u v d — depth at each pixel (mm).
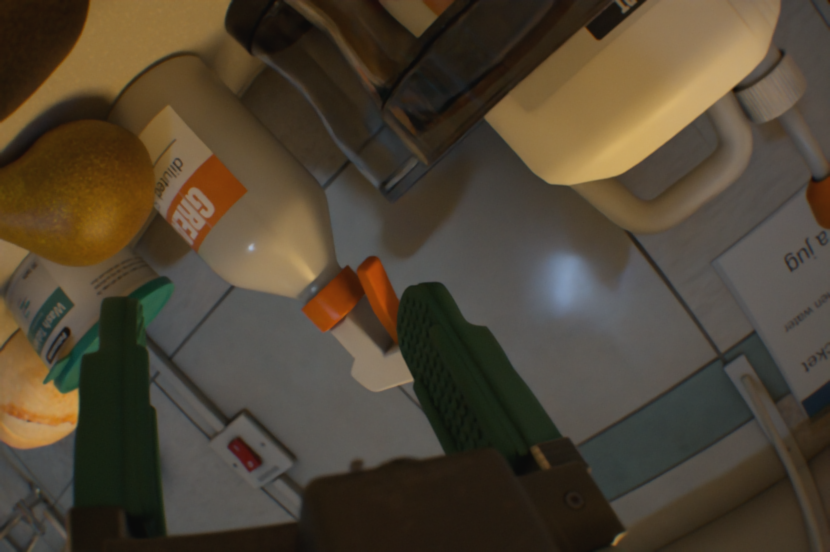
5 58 94
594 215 411
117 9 220
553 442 125
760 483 454
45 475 811
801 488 347
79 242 245
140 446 104
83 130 242
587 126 246
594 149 251
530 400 137
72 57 221
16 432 432
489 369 144
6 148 228
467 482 75
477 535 68
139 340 131
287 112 445
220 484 652
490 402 135
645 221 304
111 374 115
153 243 536
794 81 233
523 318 459
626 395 459
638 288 422
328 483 71
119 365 118
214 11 298
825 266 365
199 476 658
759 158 356
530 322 458
